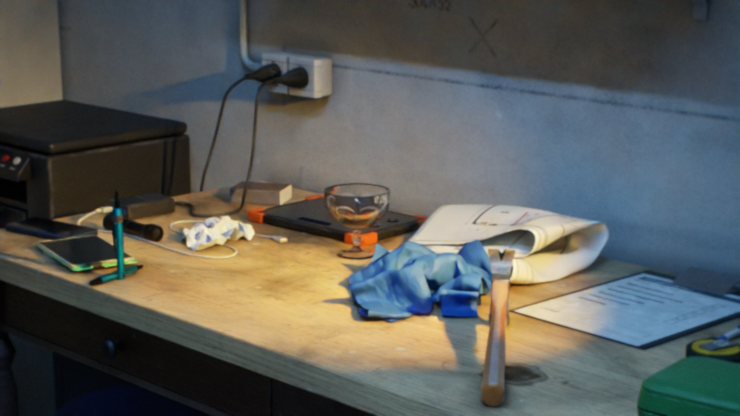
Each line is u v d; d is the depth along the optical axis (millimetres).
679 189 2229
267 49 2835
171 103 3089
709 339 1813
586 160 2343
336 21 2683
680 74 2185
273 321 2012
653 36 2205
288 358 1874
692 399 1523
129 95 3190
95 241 2388
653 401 1551
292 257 2339
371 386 1772
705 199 2200
